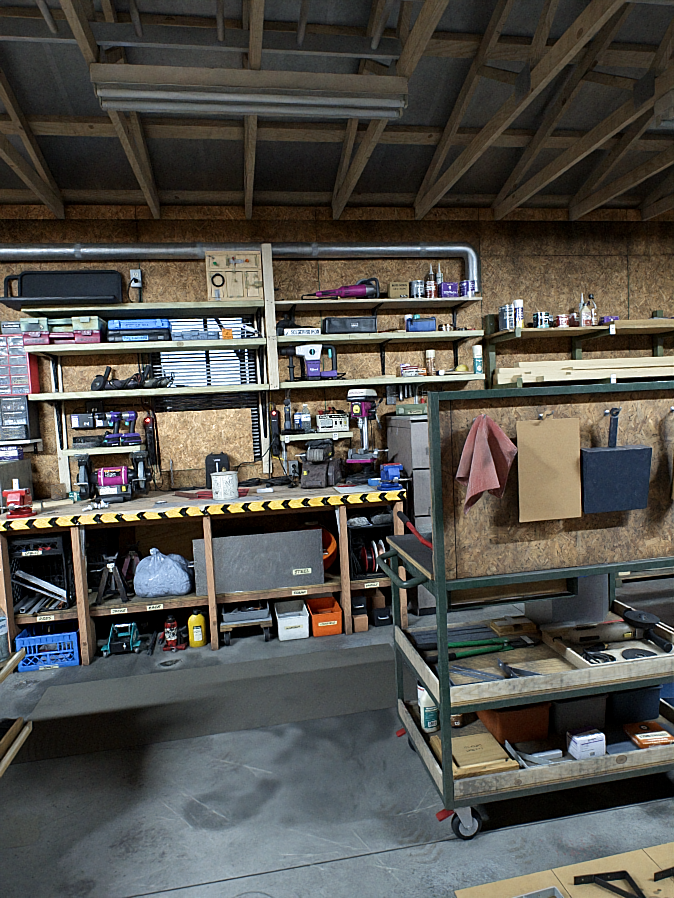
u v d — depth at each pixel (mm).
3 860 1789
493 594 1788
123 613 3299
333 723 2478
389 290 3898
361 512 3723
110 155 3479
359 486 3612
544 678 1751
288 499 3294
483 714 2084
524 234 4282
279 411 4058
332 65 3028
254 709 2623
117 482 3518
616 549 1794
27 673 3125
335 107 2390
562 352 4389
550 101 3409
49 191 3459
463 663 1959
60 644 3366
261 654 3221
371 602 3831
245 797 2029
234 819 1921
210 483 3861
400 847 1763
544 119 3543
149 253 3739
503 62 3114
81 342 3521
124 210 3808
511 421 1710
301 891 1620
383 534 3990
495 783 1745
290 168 3740
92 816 1970
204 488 3924
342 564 3407
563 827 1810
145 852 1794
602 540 1784
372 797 1996
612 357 4462
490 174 3989
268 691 2785
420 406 3850
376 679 2852
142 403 3892
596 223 4373
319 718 2523
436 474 1654
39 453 3810
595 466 1701
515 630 2186
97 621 3702
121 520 3147
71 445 3841
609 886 1562
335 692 2742
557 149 3812
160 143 3426
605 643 2044
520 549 1740
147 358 3888
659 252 4475
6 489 3353
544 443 1686
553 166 3428
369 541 4098
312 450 3629
